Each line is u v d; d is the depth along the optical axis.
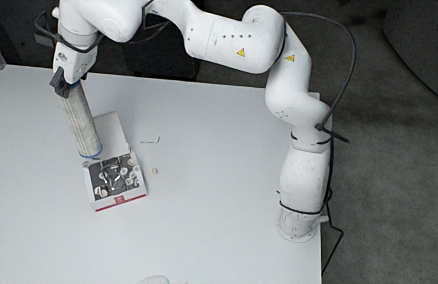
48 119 1.527
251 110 1.534
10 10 3.162
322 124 0.798
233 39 0.723
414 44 2.540
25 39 2.952
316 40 2.884
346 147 2.308
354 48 0.769
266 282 1.140
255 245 1.206
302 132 0.848
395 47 2.730
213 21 0.729
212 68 2.735
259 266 1.168
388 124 2.404
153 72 2.589
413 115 2.441
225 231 1.235
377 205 2.082
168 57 2.462
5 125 1.513
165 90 1.608
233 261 1.178
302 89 0.779
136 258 1.191
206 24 0.725
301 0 3.177
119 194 1.255
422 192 2.124
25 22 3.071
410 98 2.524
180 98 1.580
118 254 1.200
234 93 1.590
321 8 3.108
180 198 1.309
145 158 1.408
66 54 0.825
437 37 2.355
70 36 0.797
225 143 1.441
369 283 1.847
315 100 0.779
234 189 1.325
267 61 0.734
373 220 2.032
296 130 0.862
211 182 1.343
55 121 1.521
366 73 2.668
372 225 2.016
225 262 1.177
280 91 0.770
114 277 1.159
